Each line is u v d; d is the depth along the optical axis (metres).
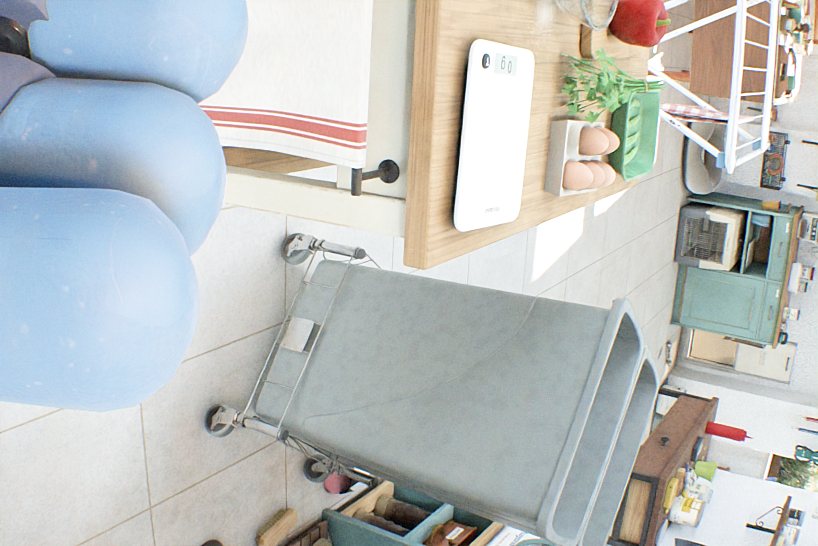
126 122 0.059
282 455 2.295
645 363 2.002
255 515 2.236
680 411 3.457
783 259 5.490
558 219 3.710
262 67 0.981
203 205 0.063
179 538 1.984
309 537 2.398
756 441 6.084
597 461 1.817
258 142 1.017
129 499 1.817
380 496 2.690
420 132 0.942
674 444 3.154
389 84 0.989
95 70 0.065
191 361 1.924
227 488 2.114
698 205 5.775
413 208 0.968
